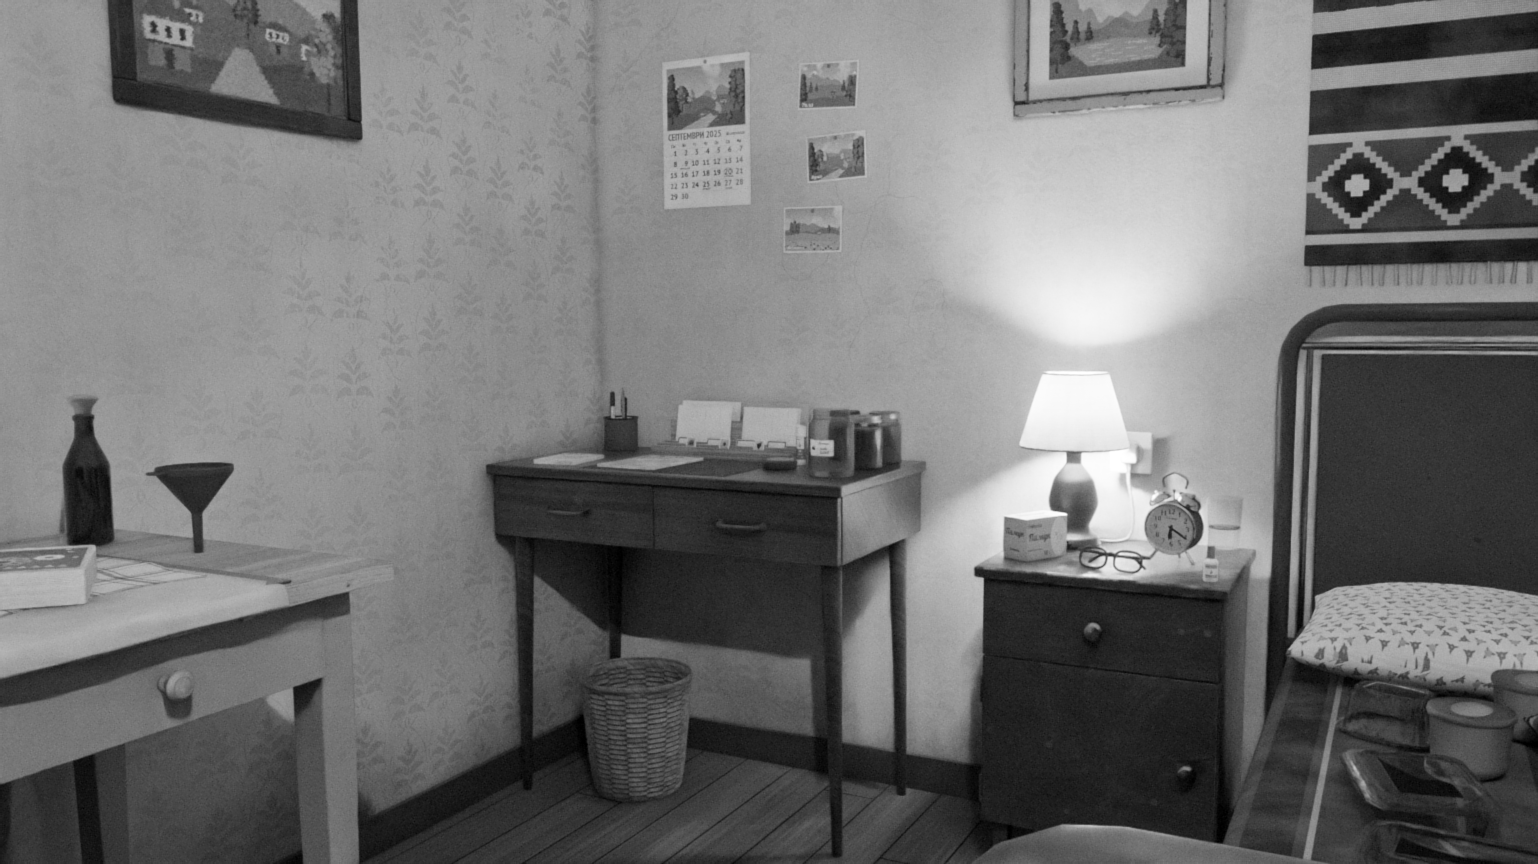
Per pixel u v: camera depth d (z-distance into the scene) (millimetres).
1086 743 2196
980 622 2701
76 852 1916
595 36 3031
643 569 3108
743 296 2903
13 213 1791
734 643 3002
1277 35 2318
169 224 2017
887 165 2706
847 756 2871
